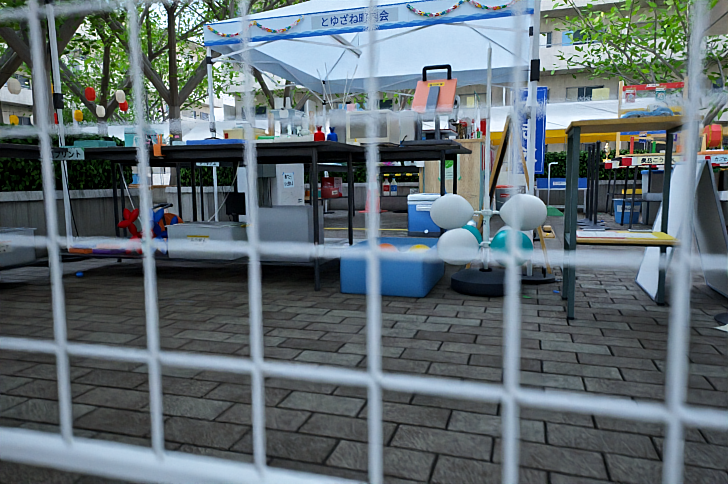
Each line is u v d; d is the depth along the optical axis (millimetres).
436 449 1032
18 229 2630
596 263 175
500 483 919
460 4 4335
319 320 1974
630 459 998
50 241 239
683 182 162
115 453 242
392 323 1921
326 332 1824
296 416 1181
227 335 1801
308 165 5807
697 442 1068
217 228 2691
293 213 2575
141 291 2536
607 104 168
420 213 4740
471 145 5125
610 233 2048
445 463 983
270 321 1967
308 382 1376
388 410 1205
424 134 3129
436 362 1514
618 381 1369
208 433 1110
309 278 2811
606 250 3760
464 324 1900
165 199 12115
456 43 6768
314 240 2477
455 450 1028
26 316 2106
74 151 2783
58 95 3456
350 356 1572
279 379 1399
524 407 1217
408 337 1751
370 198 192
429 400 1257
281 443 1063
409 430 1109
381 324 1909
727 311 2065
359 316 2024
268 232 2622
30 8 227
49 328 1925
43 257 3718
